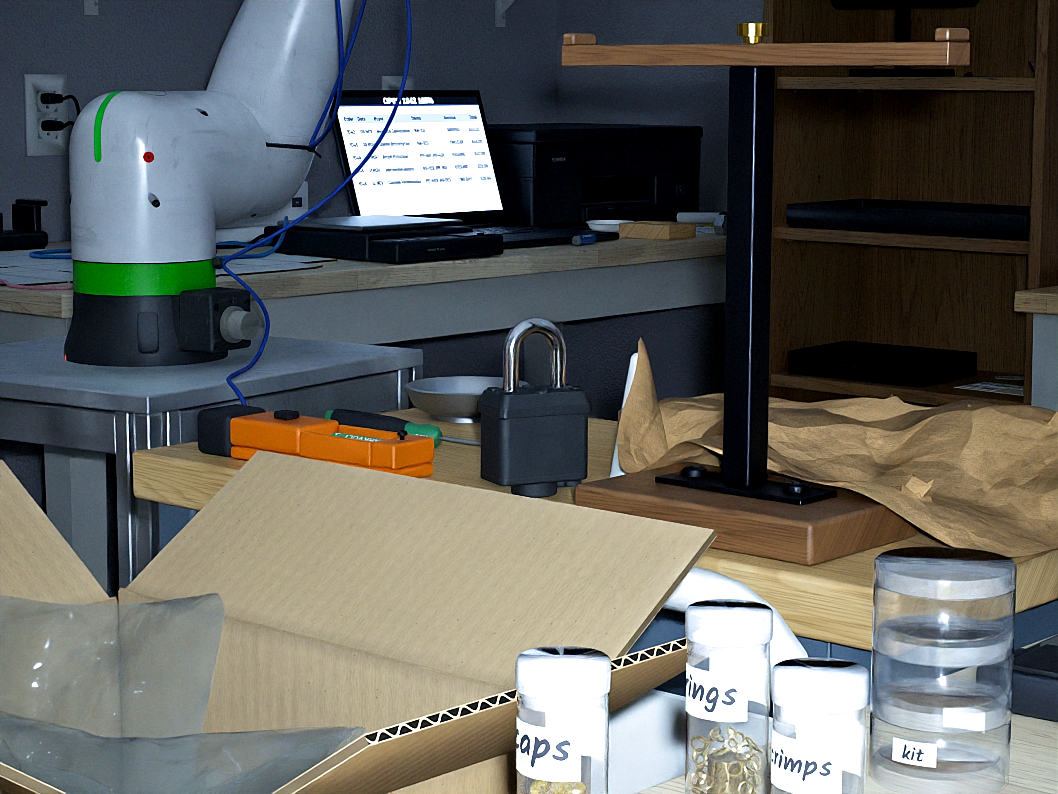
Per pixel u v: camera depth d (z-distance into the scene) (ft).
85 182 6.635
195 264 6.715
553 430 3.662
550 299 9.894
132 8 10.473
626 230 10.590
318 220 9.550
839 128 11.045
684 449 3.602
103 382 6.289
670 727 2.865
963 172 10.935
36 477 10.330
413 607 2.738
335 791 2.027
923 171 11.089
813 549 3.163
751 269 3.327
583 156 11.187
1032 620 3.415
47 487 8.050
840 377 10.631
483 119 10.926
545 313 9.878
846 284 11.233
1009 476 3.534
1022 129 10.689
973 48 10.823
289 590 2.870
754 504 3.293
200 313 6.612
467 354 12.461
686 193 11.854
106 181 6.594
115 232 6.610
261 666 2.840
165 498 4.078
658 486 3.436
